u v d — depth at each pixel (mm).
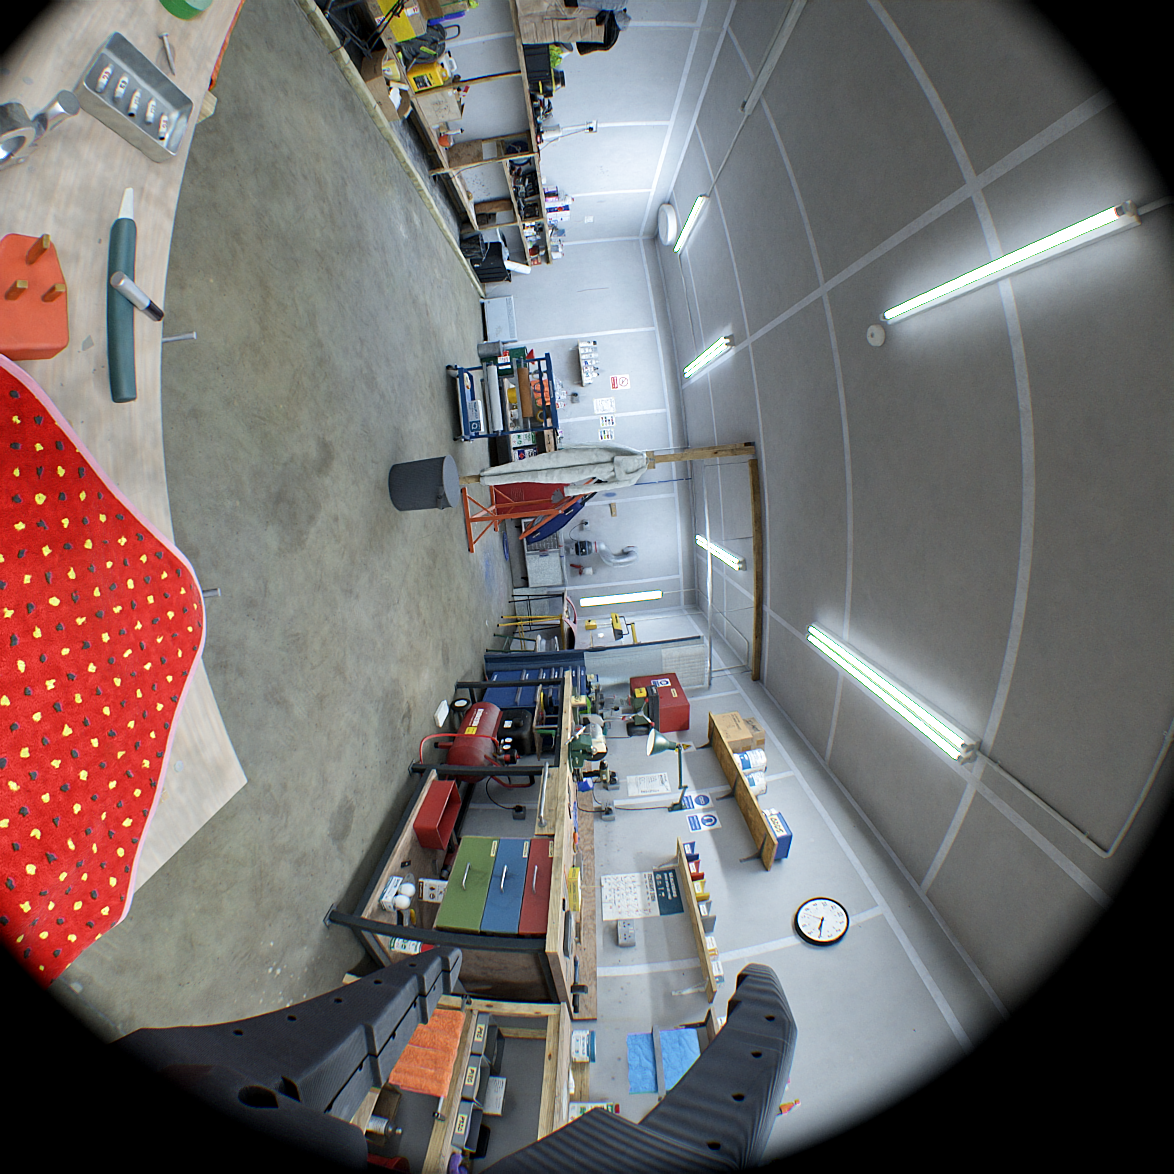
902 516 1617
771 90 1726
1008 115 506
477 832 2184
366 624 1857
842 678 2148
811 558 2578
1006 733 870
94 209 136
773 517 3168
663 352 5529
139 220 174
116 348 166
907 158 1034
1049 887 421
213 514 1017
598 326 5568
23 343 100
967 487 1181
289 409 1430
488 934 1007
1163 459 356
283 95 1138
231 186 991
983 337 980
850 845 1511
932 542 1409
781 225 2224
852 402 1937
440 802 1731
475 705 2786
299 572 1413
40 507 123
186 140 193
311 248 1541
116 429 180
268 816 946
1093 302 496
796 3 1072
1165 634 323
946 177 888
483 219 4258
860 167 1332
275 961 682
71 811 96
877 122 1094
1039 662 784
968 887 780
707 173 3112
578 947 1312
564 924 1084
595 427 5698
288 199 1327
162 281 206
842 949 947
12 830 61
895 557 1682
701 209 3451
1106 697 484
